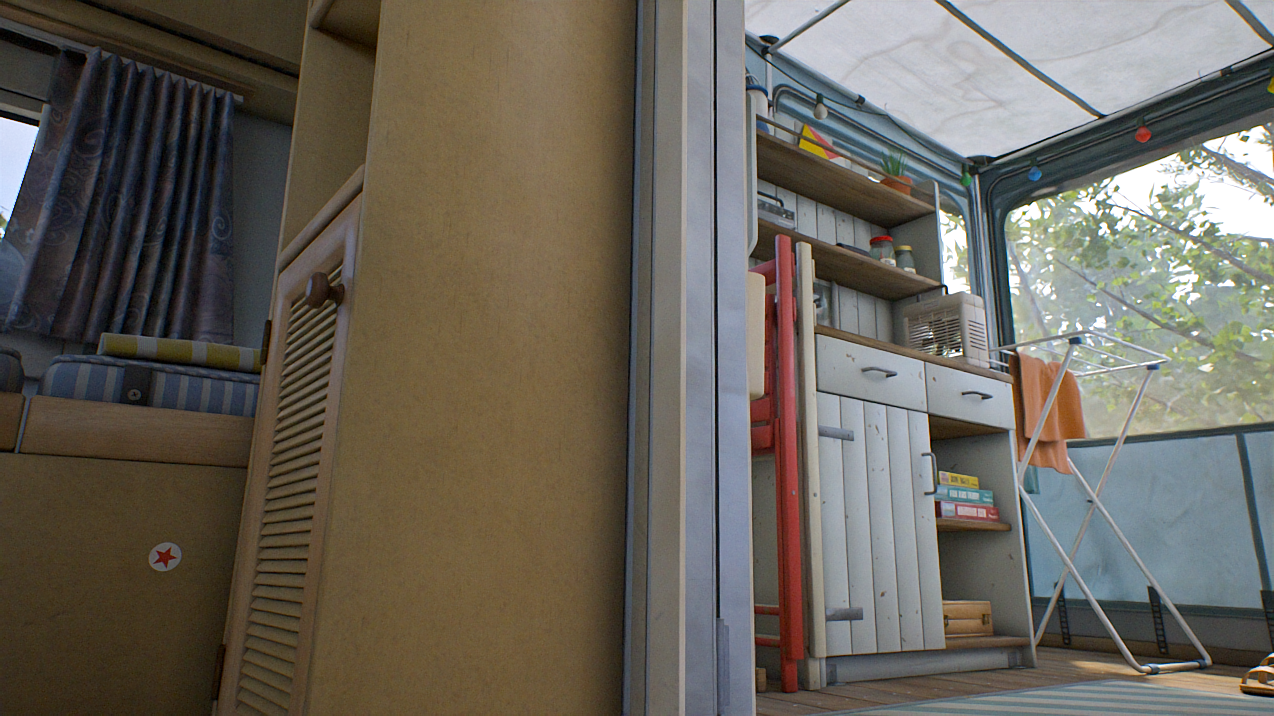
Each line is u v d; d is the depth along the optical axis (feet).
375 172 2.324
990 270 11.102
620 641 2.520
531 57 2.736
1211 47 8.798
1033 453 8.638
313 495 2.351
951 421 7.542
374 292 2.256
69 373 2.821
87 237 4.636
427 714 2.132
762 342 3.197
